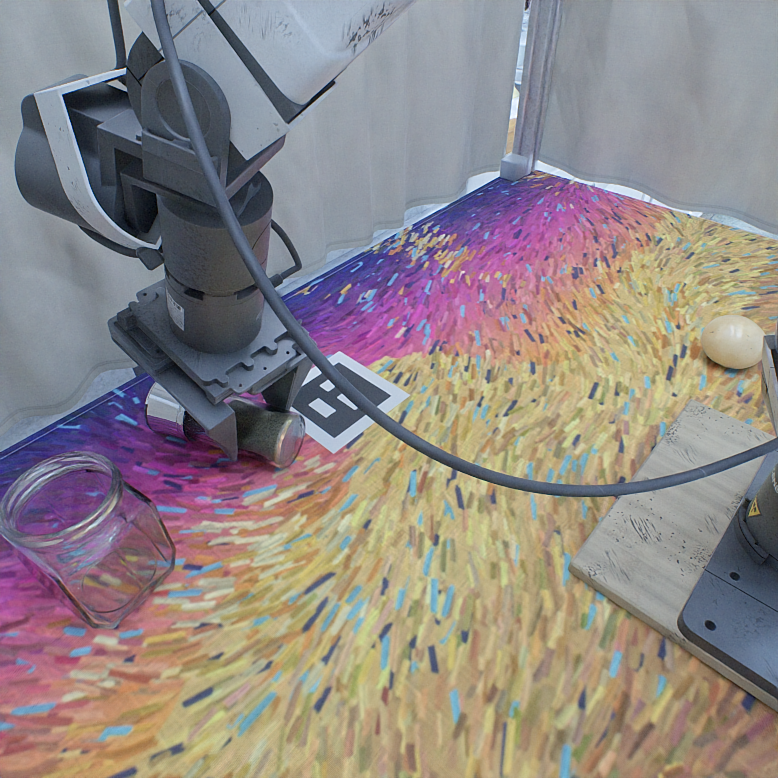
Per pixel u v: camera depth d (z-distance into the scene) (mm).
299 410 484
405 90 625
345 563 378
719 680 321
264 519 405
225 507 413
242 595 363
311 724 308
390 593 363
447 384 506
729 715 308
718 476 412
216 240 281
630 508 393
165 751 300
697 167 709
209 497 420
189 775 292
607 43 710
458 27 640
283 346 380
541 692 318
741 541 359
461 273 641
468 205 767
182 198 275
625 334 555
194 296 317
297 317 584
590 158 798
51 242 438
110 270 474
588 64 743
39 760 298
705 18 636
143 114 232
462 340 552
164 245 299
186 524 403
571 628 344
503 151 831
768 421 467
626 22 686
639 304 592
